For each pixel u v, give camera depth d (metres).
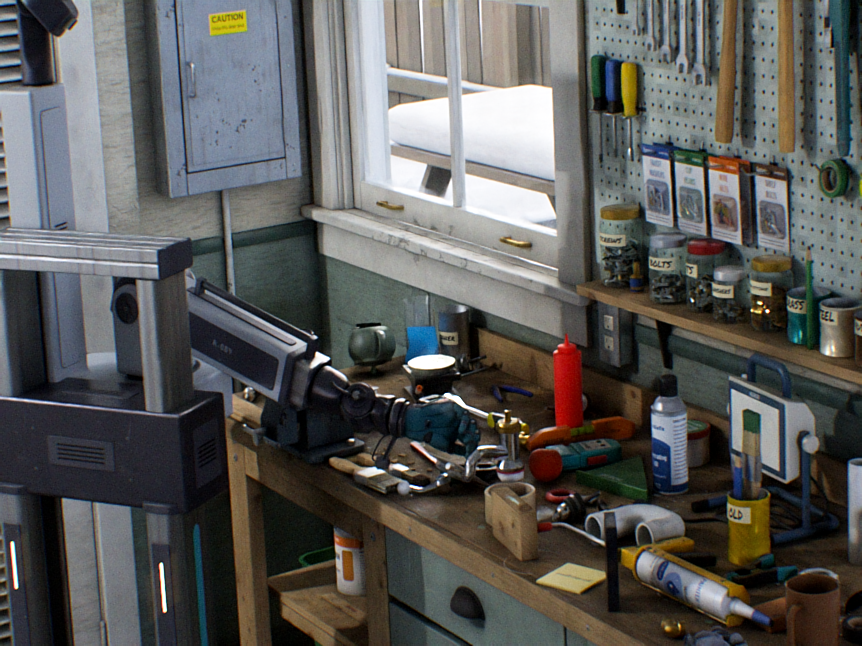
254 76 5.010
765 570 3.288
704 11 3.708
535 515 3.433
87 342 4.890
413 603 3.822
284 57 5.050
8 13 4.699
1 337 3.863
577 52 4.112
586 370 4.247
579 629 3.238
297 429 4.018
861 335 3.355
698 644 2.996
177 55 4.898
